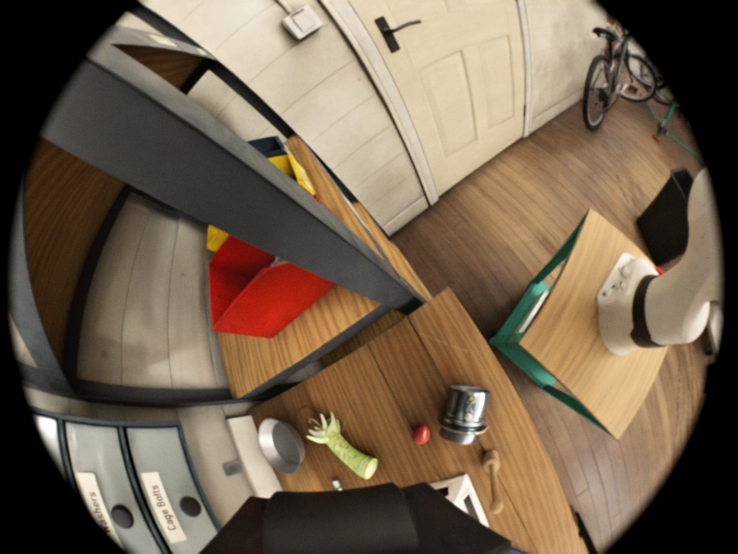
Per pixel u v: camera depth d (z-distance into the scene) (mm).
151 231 386
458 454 201
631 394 170
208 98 379
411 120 771
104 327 190
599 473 369
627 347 185
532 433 167
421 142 890
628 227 627
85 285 162
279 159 373
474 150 1059
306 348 297
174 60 112
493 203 1115
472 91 708
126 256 291
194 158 56
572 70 578
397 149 875
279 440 312
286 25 288
